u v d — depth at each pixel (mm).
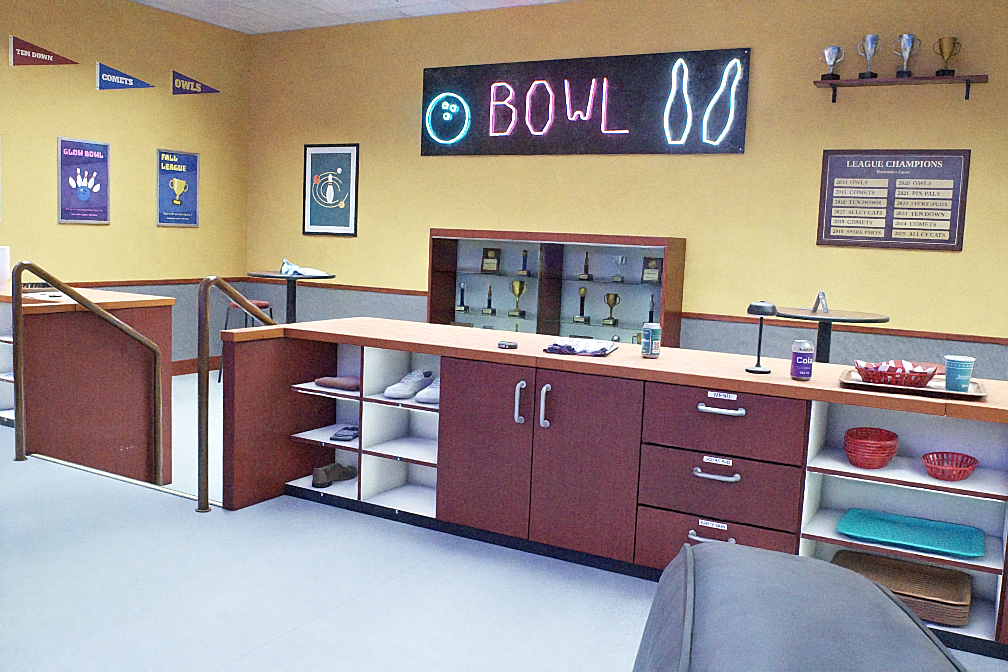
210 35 8492
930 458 2723
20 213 6990
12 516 3338
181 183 8351
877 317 5419
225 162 8810
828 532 2739
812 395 2660
